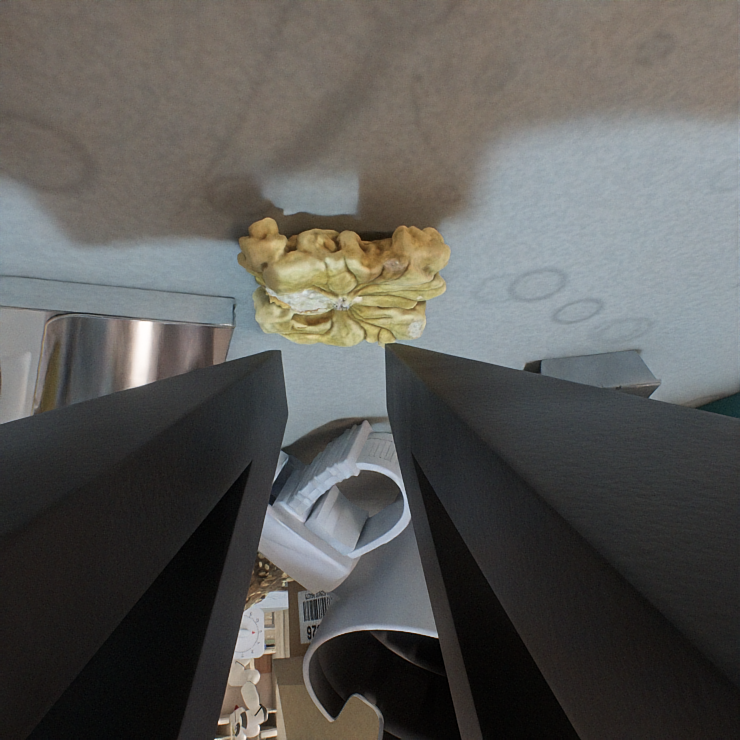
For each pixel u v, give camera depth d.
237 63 0.074
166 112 0.080
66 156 0.085
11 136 0.081
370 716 0.451
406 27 0.071
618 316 0.144
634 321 0.147
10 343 0.118
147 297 0.116
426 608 0.191
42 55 0.071
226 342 0.124
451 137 0.088
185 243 0.105
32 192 0.091
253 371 0.065
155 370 0.133
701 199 0.106
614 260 0.121
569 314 0.141
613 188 0.101
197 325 0.117
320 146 0.087
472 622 0.051
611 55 0.077
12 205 0.093
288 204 0.098
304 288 0.098
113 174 0.089
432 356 0.066
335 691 0.240
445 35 0.073
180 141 0.084
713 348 0.166
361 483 0.272
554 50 0.076
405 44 0.073
